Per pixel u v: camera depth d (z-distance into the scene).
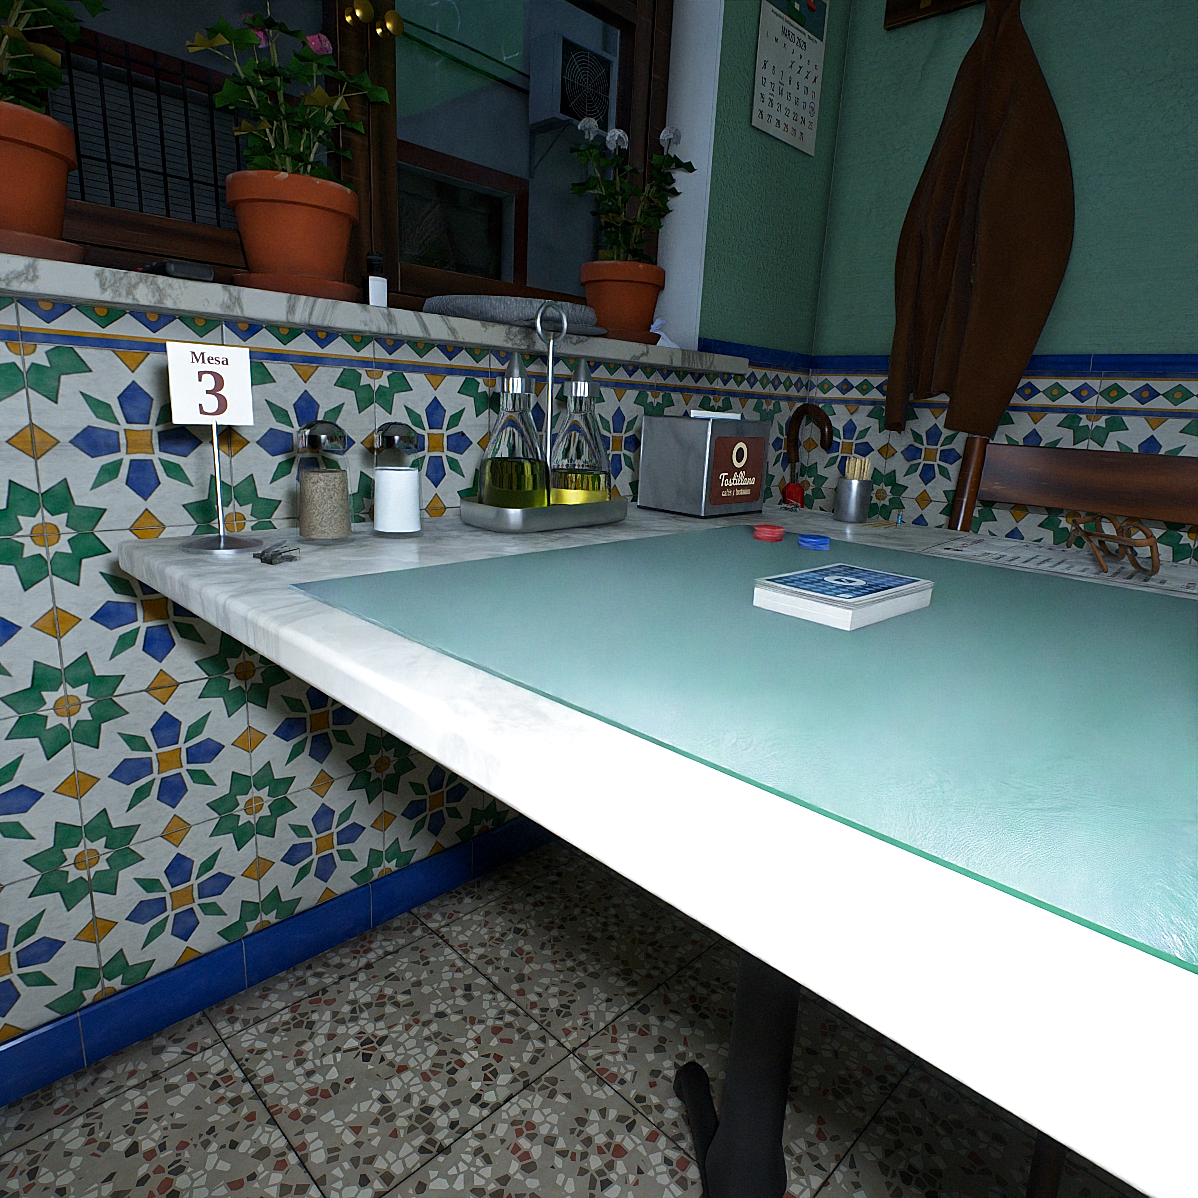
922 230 1.528
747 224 1.588
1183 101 1.326
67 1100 0.934
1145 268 1.394
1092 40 1.401
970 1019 0.152
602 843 0.221
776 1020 0.613
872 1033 1.102
